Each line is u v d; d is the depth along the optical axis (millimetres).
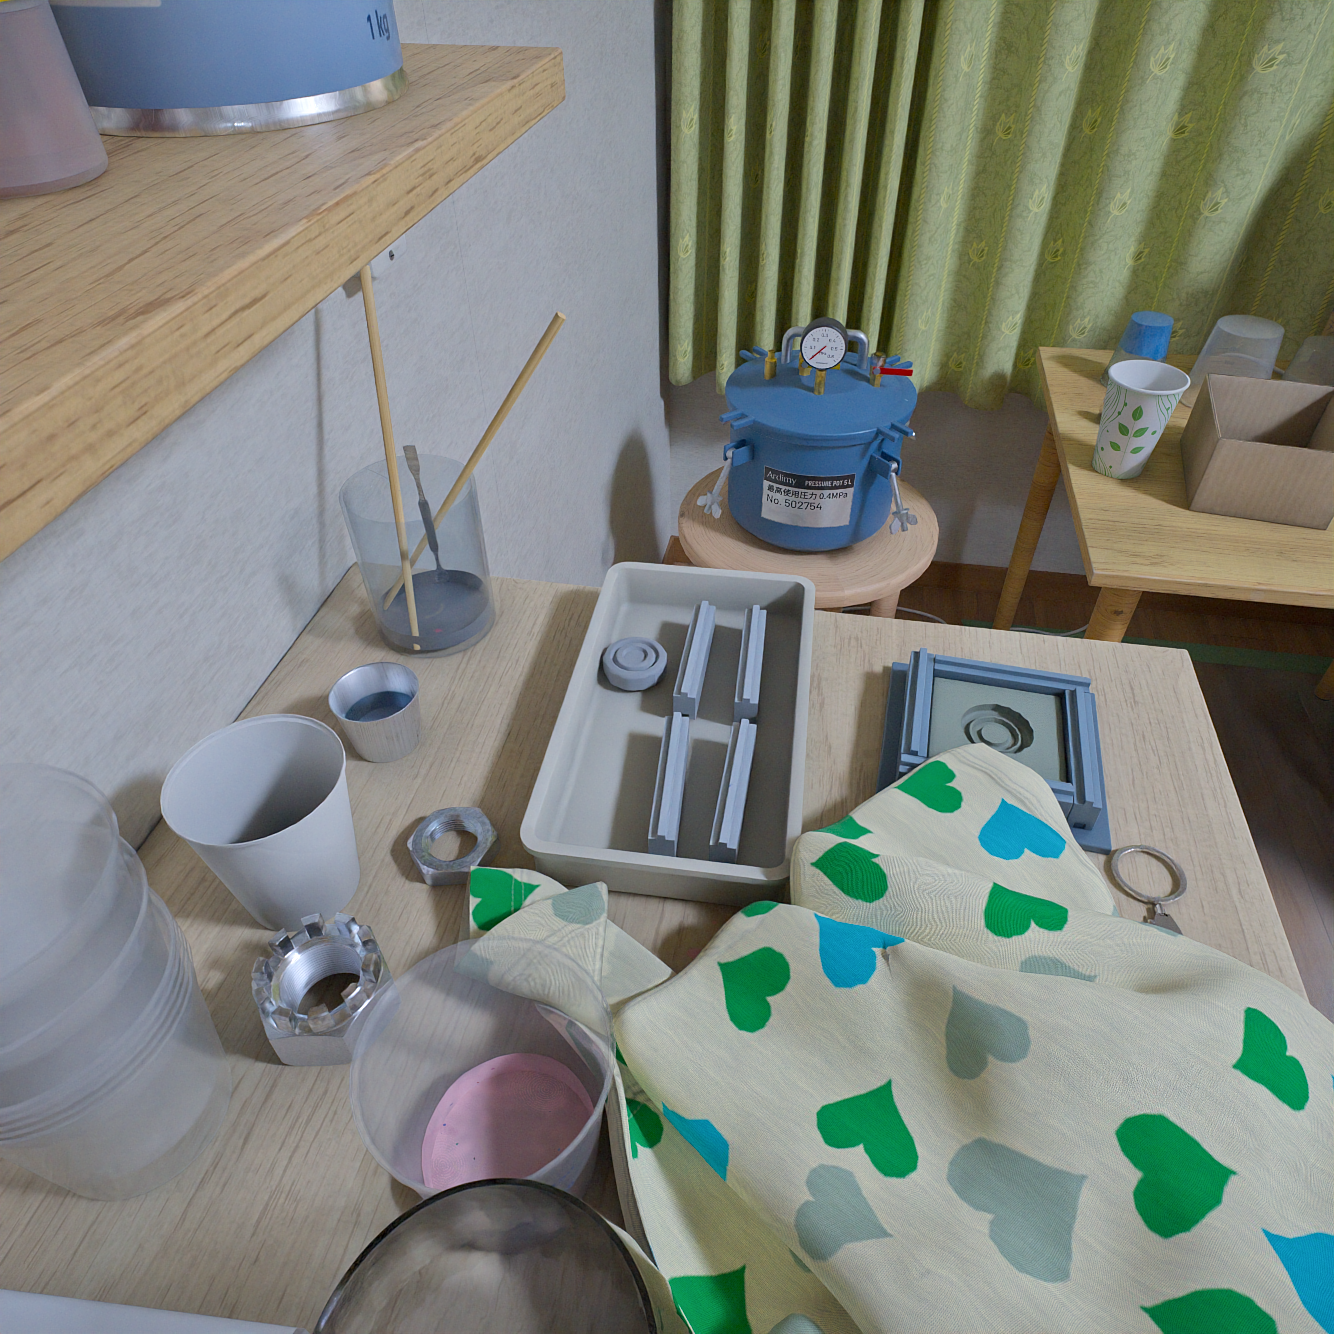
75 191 230
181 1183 324
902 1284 260
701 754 466
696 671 485
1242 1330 251
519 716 490
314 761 400
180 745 454
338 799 368
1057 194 1292
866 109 1211
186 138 268
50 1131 269
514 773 461
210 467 452
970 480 1644
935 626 541
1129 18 1145
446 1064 353
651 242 1359
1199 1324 254
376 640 538
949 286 1384
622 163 1147
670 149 1387
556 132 893
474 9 686
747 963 354
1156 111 1167
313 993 375
